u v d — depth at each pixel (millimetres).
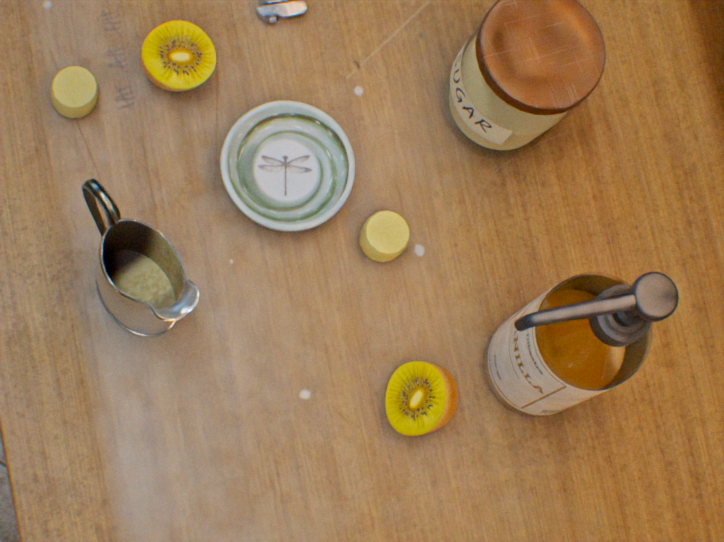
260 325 1094
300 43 1146
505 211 1148
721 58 1212
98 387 1062
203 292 1091
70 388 1058
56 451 1047
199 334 1084
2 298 1063
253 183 1105
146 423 1063
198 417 1071
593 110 1180
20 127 1091
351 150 1110
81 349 1066
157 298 1081
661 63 1201
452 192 1143
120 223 1015
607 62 1192
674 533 1118
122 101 1110
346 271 1114
